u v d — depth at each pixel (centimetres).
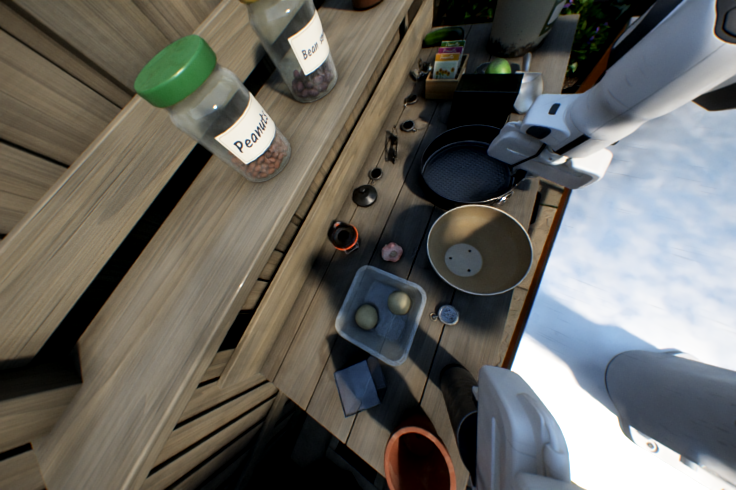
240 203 26.8
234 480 76.2
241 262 23.2
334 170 52.6
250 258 23.0
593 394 34.6
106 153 22.4
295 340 50.4
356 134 55.4
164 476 48.4
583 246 42.5
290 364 48.6
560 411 35.0
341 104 28.5
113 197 23.8
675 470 29.7
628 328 36.3
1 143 19.6
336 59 33.1
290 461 113.4
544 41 62.9
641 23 22.2
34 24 19.4
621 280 38.9
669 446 27.2
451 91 62.1
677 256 38.0
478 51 69.1
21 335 21.1
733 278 35.0
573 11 95.5
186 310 22.8
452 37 71.0
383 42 32.0
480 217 41.0
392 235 53.4
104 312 26.4
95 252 23.9
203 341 20.8
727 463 22.8
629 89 21.7
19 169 20.9
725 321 33.5
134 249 31.3
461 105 52.2
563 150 31.0
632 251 40.1
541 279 42.5
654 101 21.1
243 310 55.1
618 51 24.4
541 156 35.8
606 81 23.6
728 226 37.6
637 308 36.9
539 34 58.1
